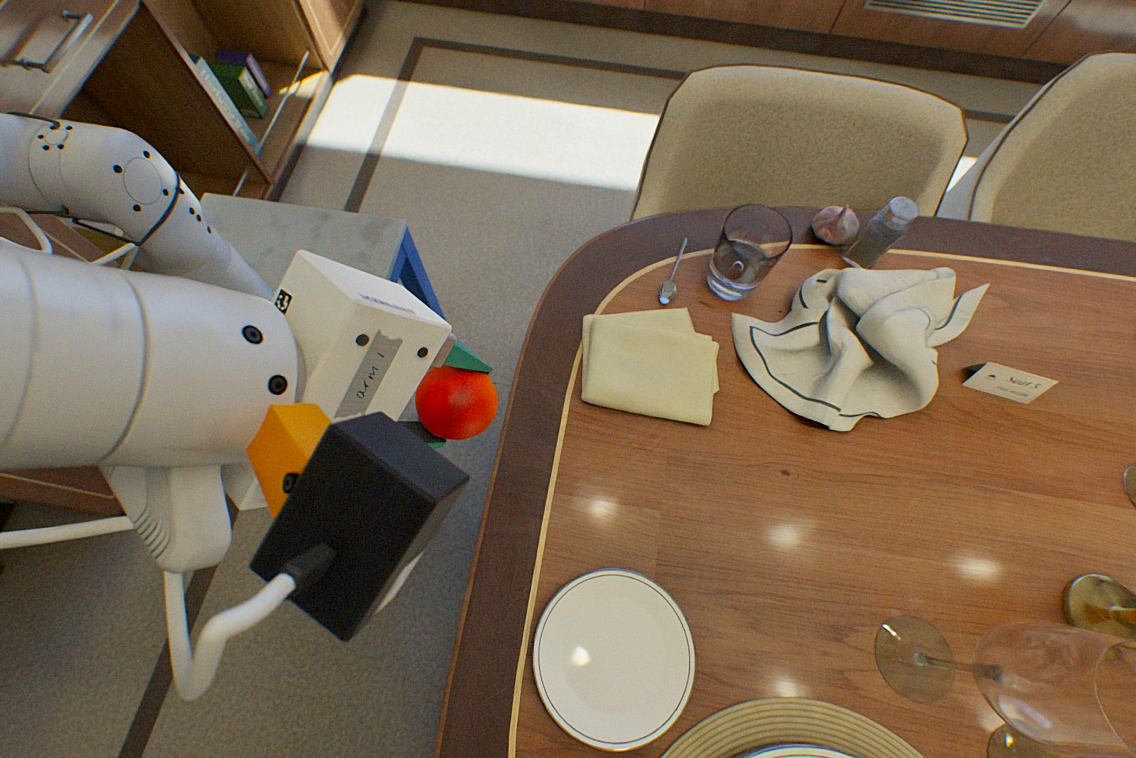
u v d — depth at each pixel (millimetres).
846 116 772
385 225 841
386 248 824
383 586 174
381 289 257
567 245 1621
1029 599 553
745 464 602
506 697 508
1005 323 681
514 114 1827
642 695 506
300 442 186
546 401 625
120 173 481
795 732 500
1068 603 544
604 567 556
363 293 230
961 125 743
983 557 568
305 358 226
